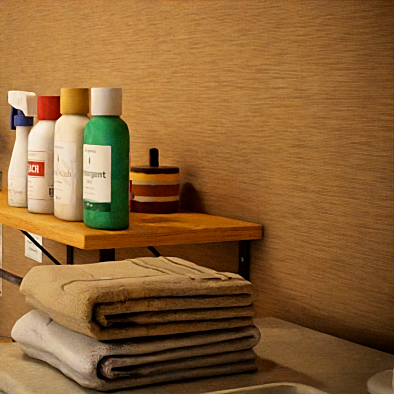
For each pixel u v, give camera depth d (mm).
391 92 1360
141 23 1983
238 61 1688
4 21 2641
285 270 1584
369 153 1403
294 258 1562
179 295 1200
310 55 1516
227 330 1238
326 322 1494
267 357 1327
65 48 2303
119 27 2066
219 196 1749
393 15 1351
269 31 1608
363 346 1380
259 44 1633
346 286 1452
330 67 1475
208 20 1767
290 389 1028
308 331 1475
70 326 1195
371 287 1403
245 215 1680
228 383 1204
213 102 1760
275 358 1321
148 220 1683
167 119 1902
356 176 1429
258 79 1638
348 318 1449
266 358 1321
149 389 1180
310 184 1524
